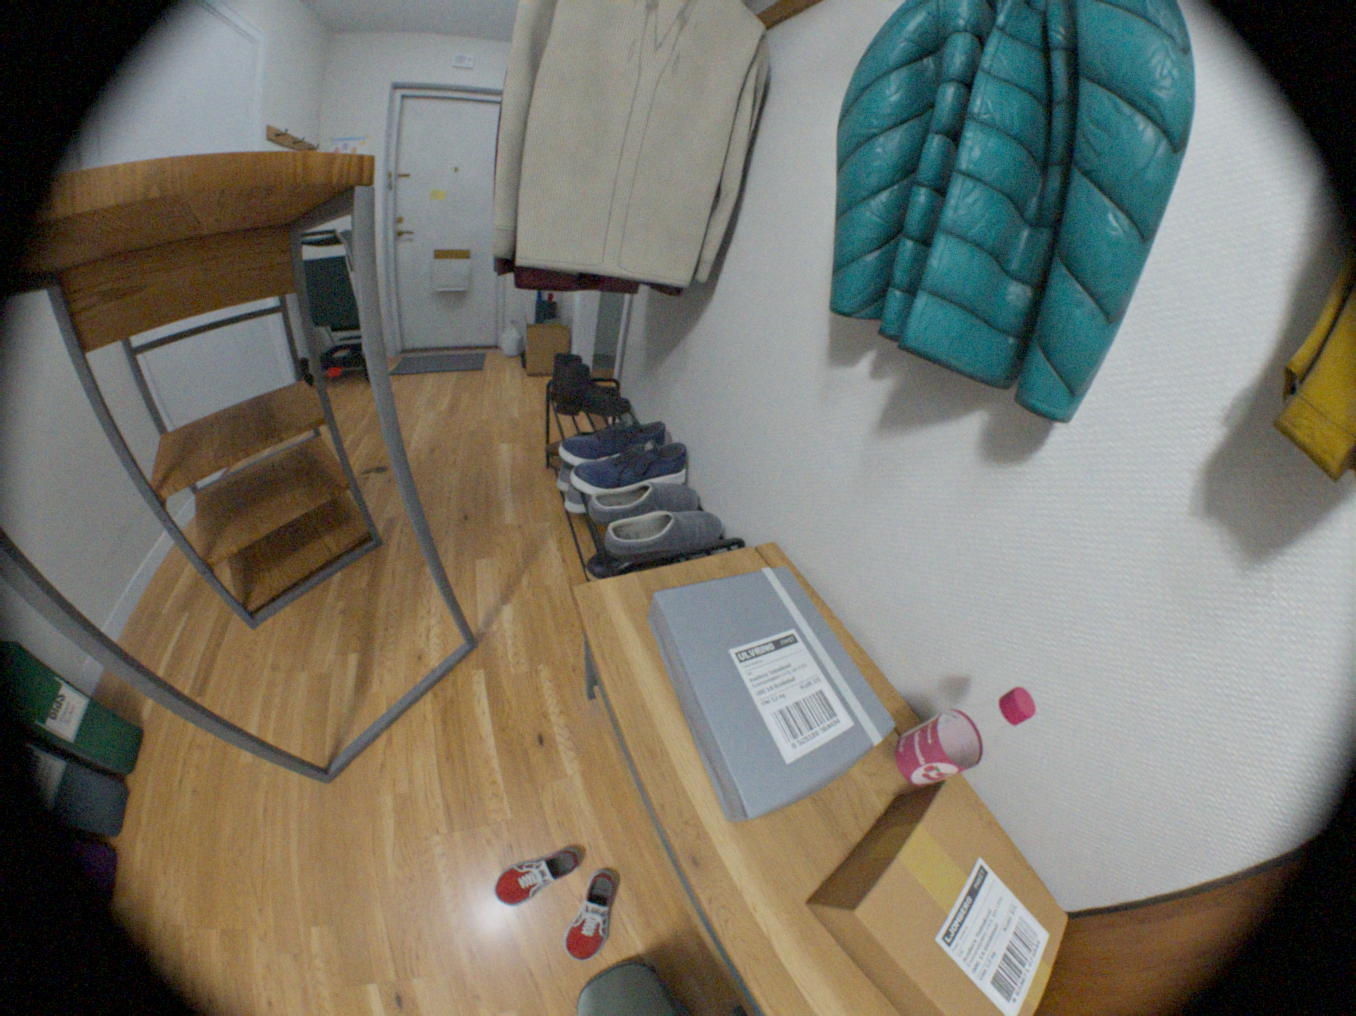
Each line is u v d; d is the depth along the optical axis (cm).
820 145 40.9
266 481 62.5
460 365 219.2
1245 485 8.7
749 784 25.3
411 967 18.7
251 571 56.8
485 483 126.0
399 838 36.3
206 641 40.5
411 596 79.7
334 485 71.1
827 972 14.3
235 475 58.8
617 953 31.7
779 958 15.7
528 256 49.5
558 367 108.8
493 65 116.6
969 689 34.2
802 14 31.2
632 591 49.1
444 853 37.7
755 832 26.2
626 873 44.7
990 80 11.8
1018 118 12.7
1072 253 13.3
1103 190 9.1
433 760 51.1
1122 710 17.3
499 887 35.1
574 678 76.9
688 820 26.4
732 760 27.0
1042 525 27.0
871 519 47.9
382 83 90.5
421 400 167.7
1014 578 29.9
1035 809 22.9
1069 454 23.9
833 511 54.3
